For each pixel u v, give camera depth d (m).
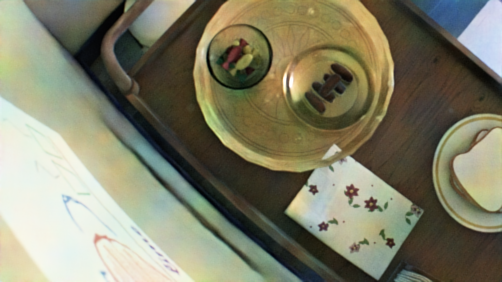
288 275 1.098
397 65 0.836
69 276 0.139
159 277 0.250
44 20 1.002
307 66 0.785
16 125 0.220
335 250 0.729
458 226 0.789
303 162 0.749
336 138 0.775
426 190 0.792
